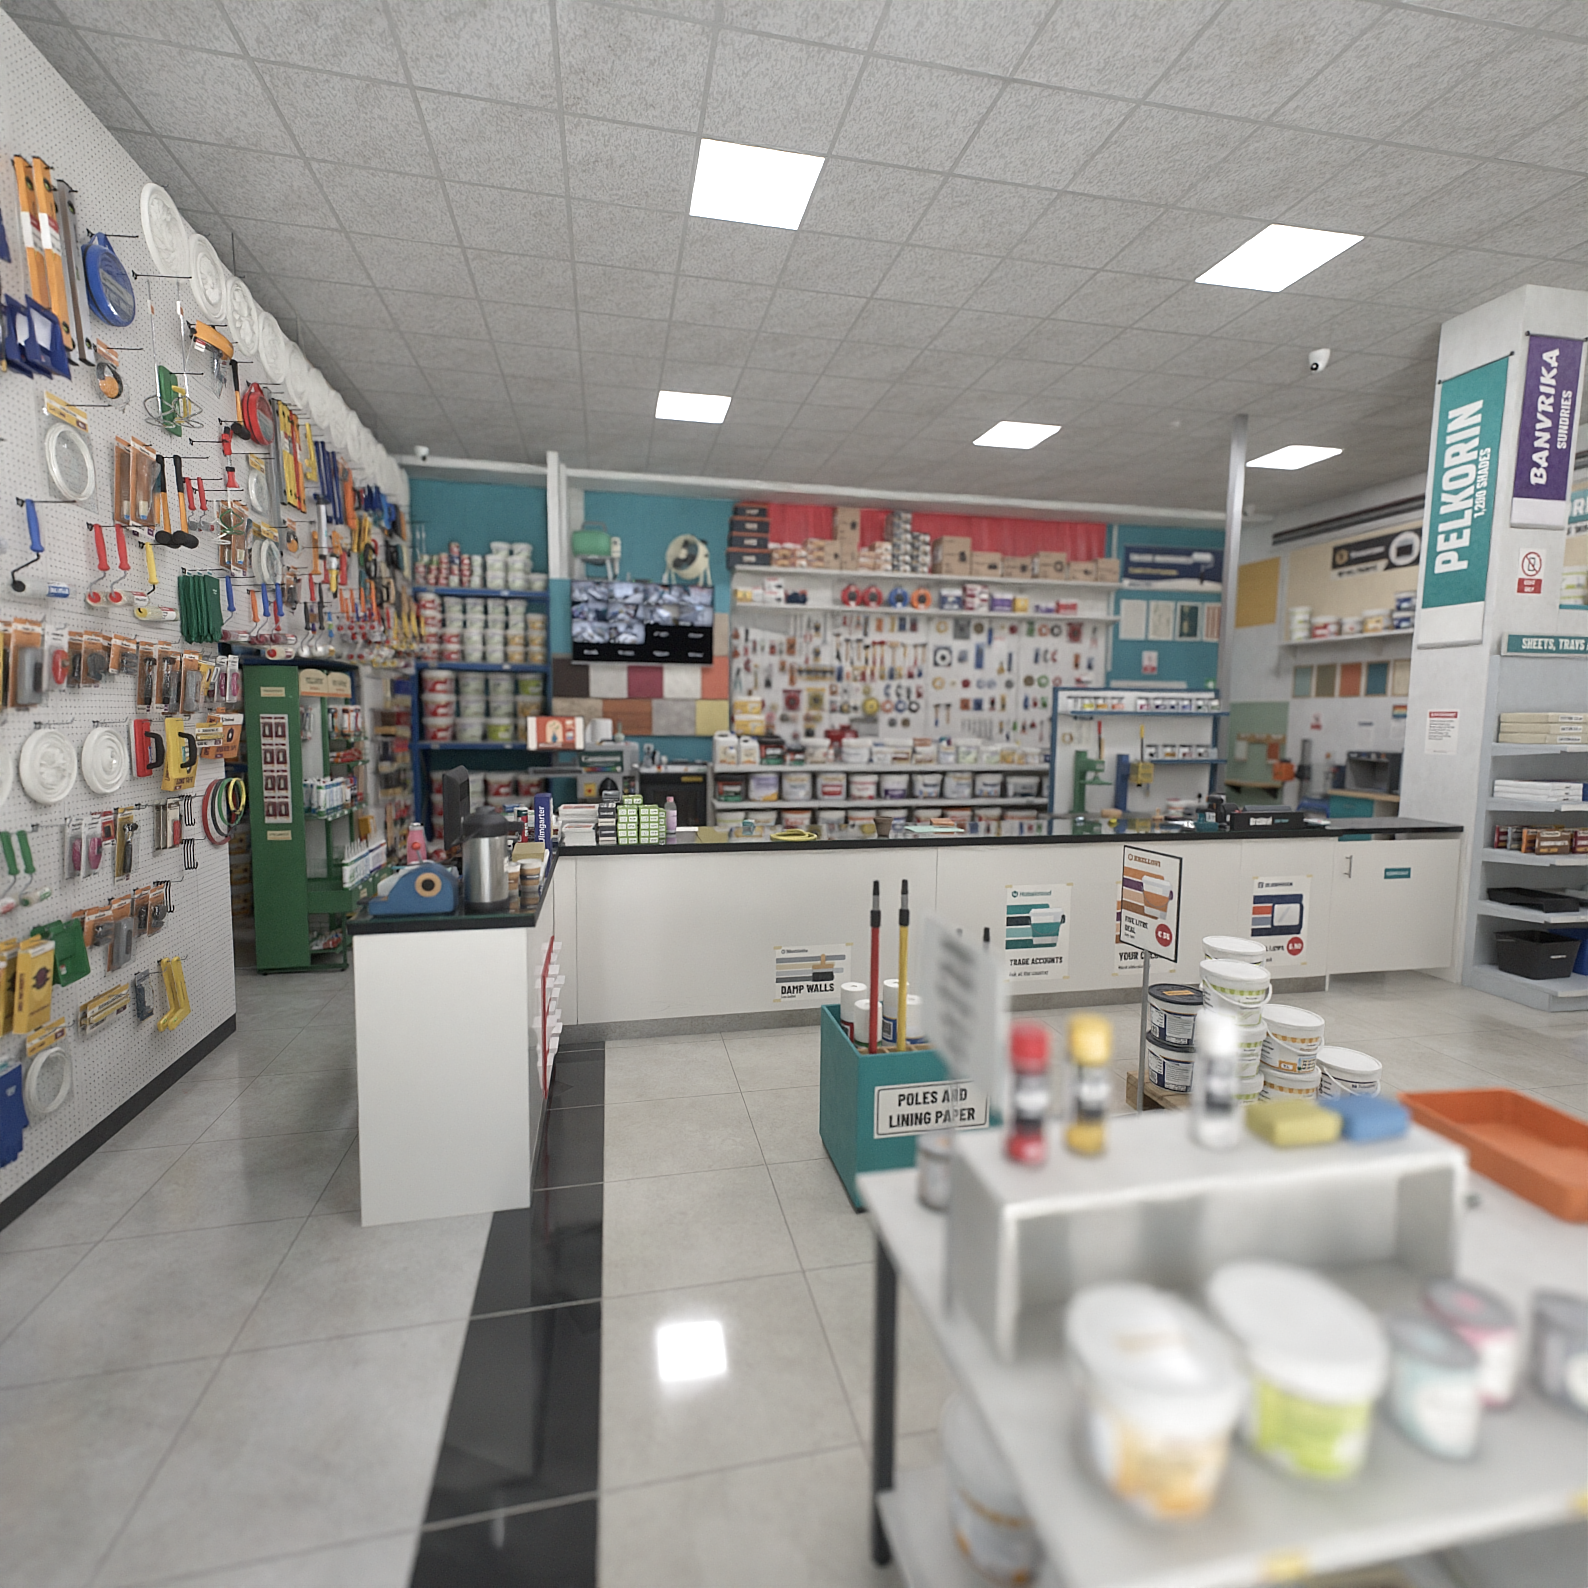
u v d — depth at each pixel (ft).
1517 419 16.561
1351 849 16.884
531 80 11.222
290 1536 5.681
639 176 13.153
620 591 27.444
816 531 32.617
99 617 10.597
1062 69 10.945
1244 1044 10.154
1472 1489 3.350
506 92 11.444
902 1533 5.179
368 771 22.186
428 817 30.535
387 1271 8.266
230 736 13.563
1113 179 13.139
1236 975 10.165
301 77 11.273
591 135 12.250
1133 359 19.681
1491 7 10.079
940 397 22.083
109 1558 5.556
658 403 22.662
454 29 10.430
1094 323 17.880
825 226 14.416
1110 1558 3.041
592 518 30.957
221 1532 5.713
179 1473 6.142
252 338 15.067
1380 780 30.052
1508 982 16.659
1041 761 27.934
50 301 9.803
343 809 18.346
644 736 28.459
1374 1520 3.210
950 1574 4.946
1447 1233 4.426
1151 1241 4.377
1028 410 22.981
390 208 14.109
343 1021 14.755
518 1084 9.172
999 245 14.957
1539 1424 3.662
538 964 10.588
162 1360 7.174
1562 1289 4.515
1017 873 15.300
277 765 16.874
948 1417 5.250
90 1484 6.068
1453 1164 4.387
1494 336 16.868
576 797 28.165
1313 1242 4.599
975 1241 4.143
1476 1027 15.133
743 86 11.266
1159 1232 4.382
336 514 19.369
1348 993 16.853
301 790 17.046
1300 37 10.464
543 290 16.720
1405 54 10.747
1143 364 19.958
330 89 11.471
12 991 8.785
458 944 8.902
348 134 12.342
